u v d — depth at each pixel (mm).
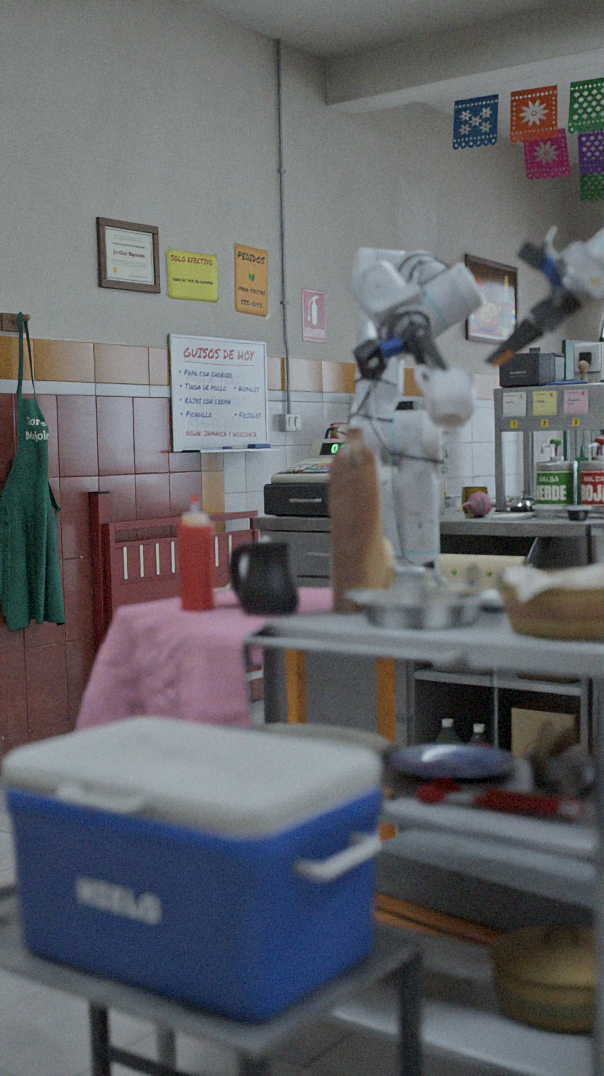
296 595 1961
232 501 5352
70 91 4517
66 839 1548
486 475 7301
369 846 1489
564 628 1629
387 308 2233
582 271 1964
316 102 5801
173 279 5009
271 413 5563
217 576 5167
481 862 2567
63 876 1559
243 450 5224
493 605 1942
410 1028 1643
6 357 4299
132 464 4835
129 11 4756
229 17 5224
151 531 4934
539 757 1924
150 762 1547
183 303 5067
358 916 1555
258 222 5462
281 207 5576
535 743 3385
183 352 5050
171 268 4998
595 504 3418
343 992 1495
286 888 1421
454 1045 1795
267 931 1399
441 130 6783
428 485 2624
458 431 7005
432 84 5539
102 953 1532
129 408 4812
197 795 1416
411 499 2616
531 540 3901
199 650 1894
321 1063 2228
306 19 5272
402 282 2320
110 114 4690
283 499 3770
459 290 2361
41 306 4435
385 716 2955
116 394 4751
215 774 1483
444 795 1831
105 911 1520
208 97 5159
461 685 3793
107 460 4721
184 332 5077
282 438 5636
